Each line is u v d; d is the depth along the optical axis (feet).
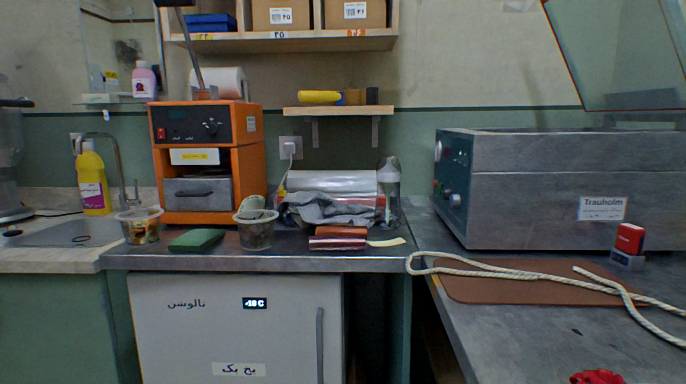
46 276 2.984
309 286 2.586
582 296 1.823
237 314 2.668
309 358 2.719
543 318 1.658
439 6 3.767
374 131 4.047
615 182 2.263
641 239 2.095
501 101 3.944
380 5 3.172
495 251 2.483
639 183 2.256
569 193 2.294
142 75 3.824
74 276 2.969
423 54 3.880
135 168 4.344
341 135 4.121
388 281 4.006
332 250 2.529
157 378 2.835
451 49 3.854
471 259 2.312
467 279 2.030
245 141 3.235
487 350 1.437
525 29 3.771
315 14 3.139
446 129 3.042
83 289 2.992
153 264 2.513
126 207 4.161
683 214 2.284
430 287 2.141
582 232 2.346
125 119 4.217
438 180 3.251
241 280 2.604
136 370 3.420
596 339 1.498
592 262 2.240
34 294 3.028
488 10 3.750
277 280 2.589
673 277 2.054
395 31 3.135
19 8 4.003
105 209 4.202
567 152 2.238
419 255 2.433
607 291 1.841
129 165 4.340
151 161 4.314
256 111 3.576
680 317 1.651
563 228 2.347
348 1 3.188
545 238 2.368
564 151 2.238
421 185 4.200
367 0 3.172
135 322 2.732
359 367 3.805
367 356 4.747
